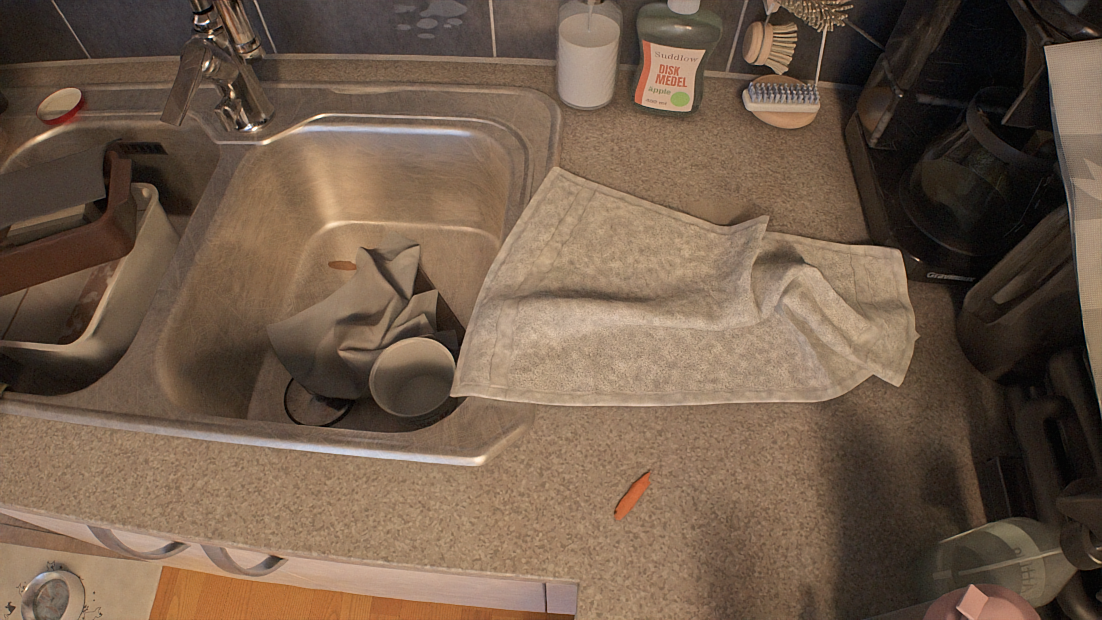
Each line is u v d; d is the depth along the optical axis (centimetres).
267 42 75.0
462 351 55.4
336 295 76.6
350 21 72.1
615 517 47.0
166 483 47.7
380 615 123.2
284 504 47.2
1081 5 34.5
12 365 69.2
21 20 71.4
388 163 74.0
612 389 52.2
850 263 59.6
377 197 79.2
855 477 48.7
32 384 69.9
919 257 55.6
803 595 43.9
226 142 68.0
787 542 46.0
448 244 81.6
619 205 63.0
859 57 70.8
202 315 60.1
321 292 77.7
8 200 59.8
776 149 68.4
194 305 58.8
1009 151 47.1
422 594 96.2
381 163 74.1
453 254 80.9
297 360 71.9
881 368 52.0
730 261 57.6
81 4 69.7
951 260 55.4
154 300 56.7
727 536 46.3
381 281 73.7
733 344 54.7
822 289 53.4
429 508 47.3
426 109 70.8
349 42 74.8
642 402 51.7
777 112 69.3
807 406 52.0
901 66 55.4
